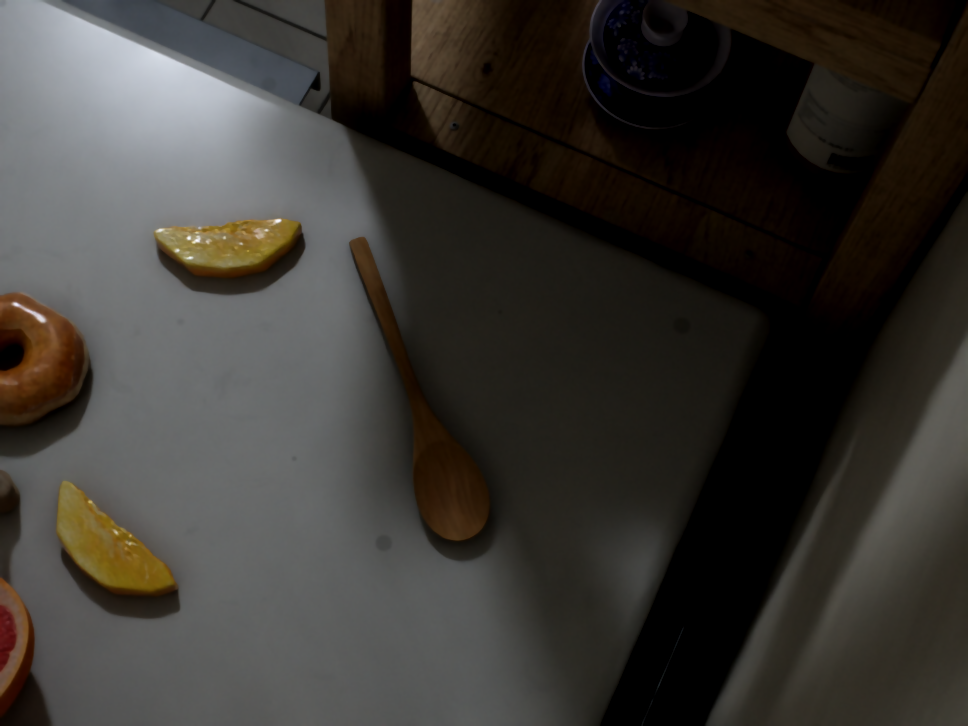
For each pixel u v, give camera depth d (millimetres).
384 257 1144
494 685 1034
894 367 941
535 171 1203
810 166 1198
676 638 1936
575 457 1094
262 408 1098
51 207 1148
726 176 1208
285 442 1089
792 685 770
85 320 1117
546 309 1134
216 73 1196
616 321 1132
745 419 1383
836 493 949
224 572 1054
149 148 1169
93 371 1103
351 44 1136
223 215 1151
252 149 1172
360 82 1175
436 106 1220
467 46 1241
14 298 1089
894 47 894
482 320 1129
